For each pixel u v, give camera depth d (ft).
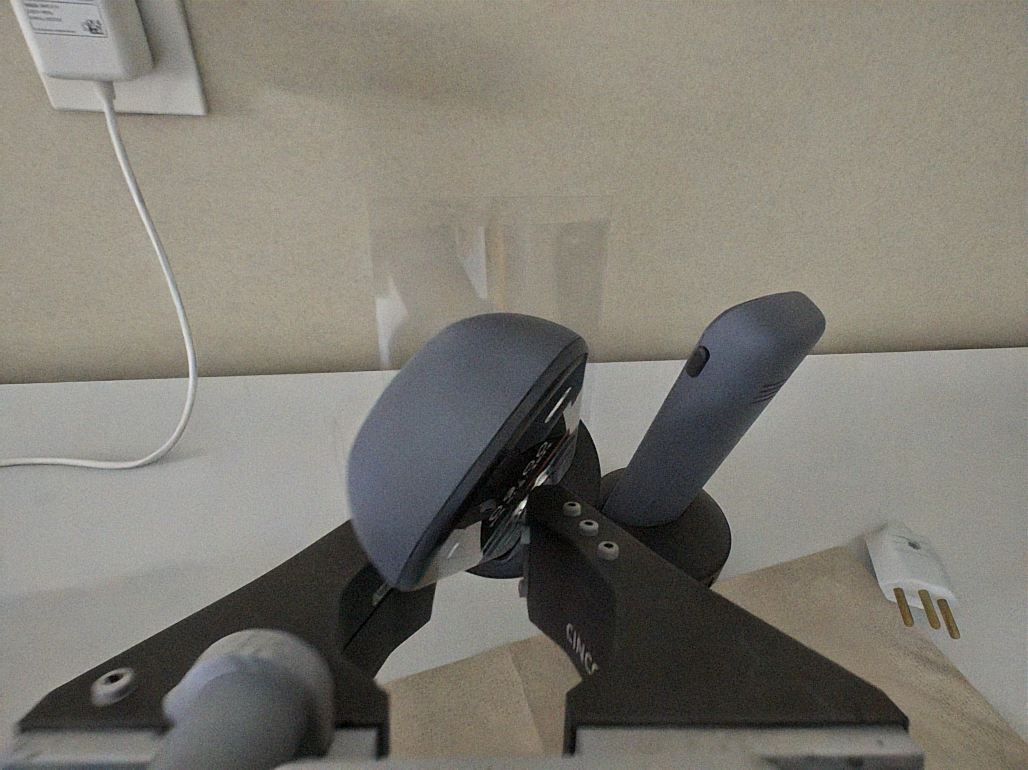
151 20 0.840
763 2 0.968
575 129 1.053
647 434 0.757
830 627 0.848
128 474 0.973
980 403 1.322
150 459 0.987
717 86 1.045
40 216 1.003
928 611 0.833
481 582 0.865
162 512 0.919
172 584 0.825
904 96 1.113
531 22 0.933
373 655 0.354
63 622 0.771
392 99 0.973
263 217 1.066
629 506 0.852
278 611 0.286
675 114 1.065
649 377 1.303
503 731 0.703
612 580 0.325
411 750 0.681
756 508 1.022
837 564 0.937
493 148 1.052
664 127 1.077
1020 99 1.155
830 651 0.819
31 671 0.720
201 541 0.883
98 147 0.949
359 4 0.881
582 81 1.003
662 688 0.240
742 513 1.010
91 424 1.057
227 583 0.832
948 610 0.846
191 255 1.090
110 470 0.977
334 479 0.999
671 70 1.014
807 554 0.952
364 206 1.083
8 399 1.091
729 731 0.221
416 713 0.713
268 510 0.938
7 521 0.885
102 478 0.963
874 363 1.420
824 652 0.817
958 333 1.567
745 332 0.590
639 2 0.939
